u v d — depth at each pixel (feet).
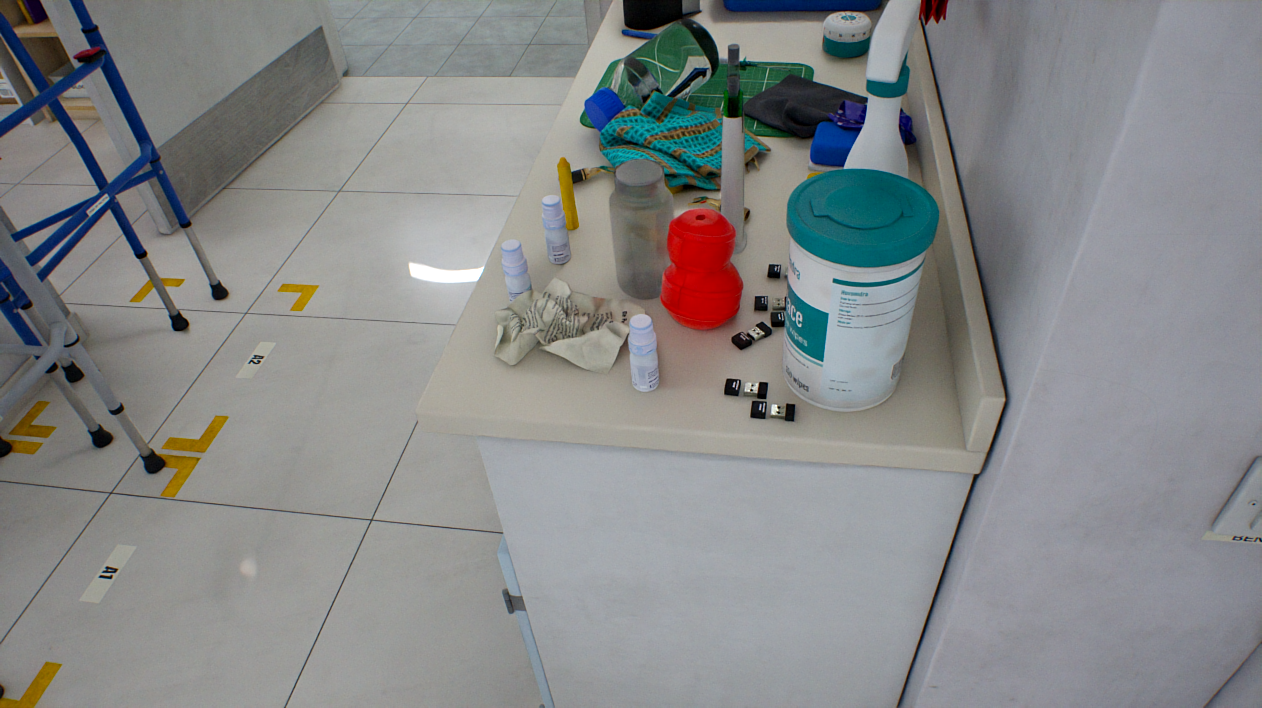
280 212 8.392
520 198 3.253
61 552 5.448
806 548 2.682
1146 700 2.763
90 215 5.679
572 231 3.066
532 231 3.081
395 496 5.640
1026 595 2.459
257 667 4.774
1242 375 1.798
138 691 4.700
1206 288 1.666
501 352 2.587
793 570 2.775
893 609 2.845
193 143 8.288
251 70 8.934
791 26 4.331
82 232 5.933
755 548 2.723
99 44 5.820
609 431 2.364
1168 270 1.652
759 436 2.292
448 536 5.375
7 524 5.646
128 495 5.778
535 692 4.578
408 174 8.785
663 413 2.373
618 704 3.673
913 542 2.578
